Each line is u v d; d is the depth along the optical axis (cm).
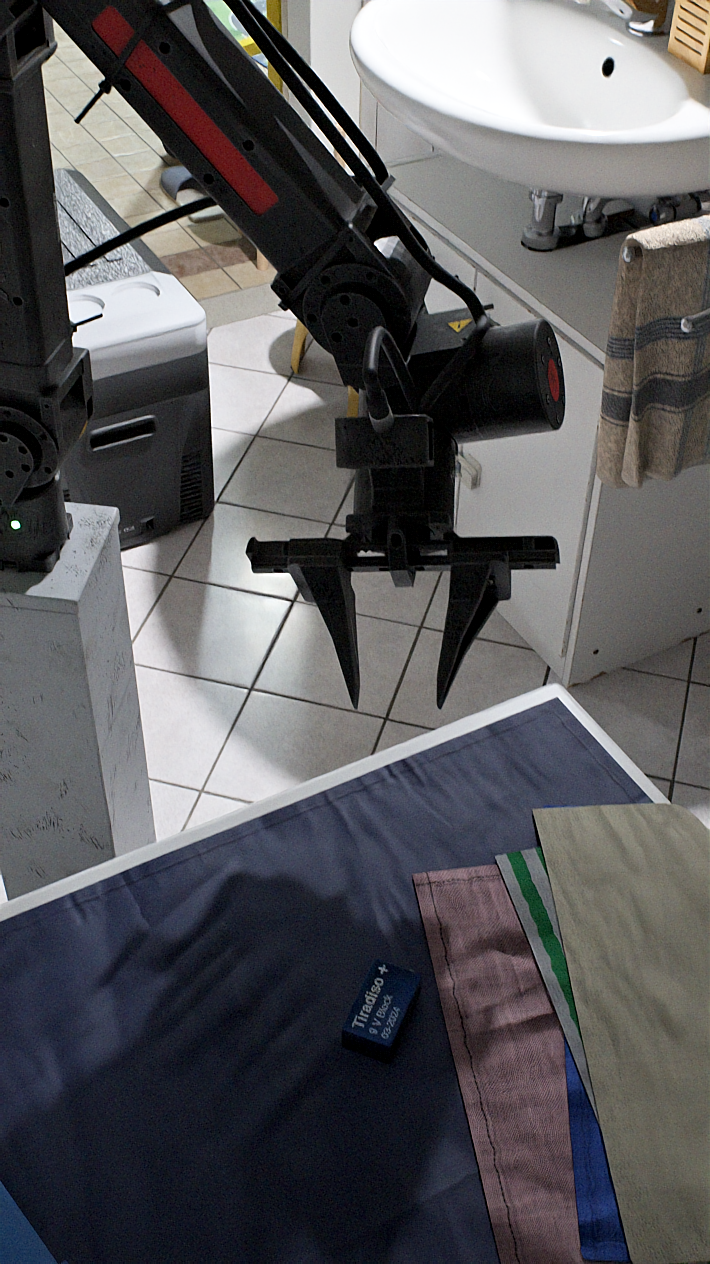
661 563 201.5
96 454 216.3
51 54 75.2
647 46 177.6
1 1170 65.0
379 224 76.7
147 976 72.8
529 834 80.1
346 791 82.3
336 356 76.4
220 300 291.9
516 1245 62.7
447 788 82.5
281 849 79.0
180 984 72.4
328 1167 65.3
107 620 100.9
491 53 193.6
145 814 119.2
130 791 113.2
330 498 242.7
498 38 192.9
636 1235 62.8
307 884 77.3
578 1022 70.8
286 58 73.4
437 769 83.7
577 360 178.6
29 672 97.8
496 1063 69.3
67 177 241.5
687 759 199.3
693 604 212.1
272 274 300.4
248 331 283.0
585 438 182.6
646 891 76.8
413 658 213.6
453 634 75.4
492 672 211.6
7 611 94.2
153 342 208.9
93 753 102.6
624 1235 63.0
